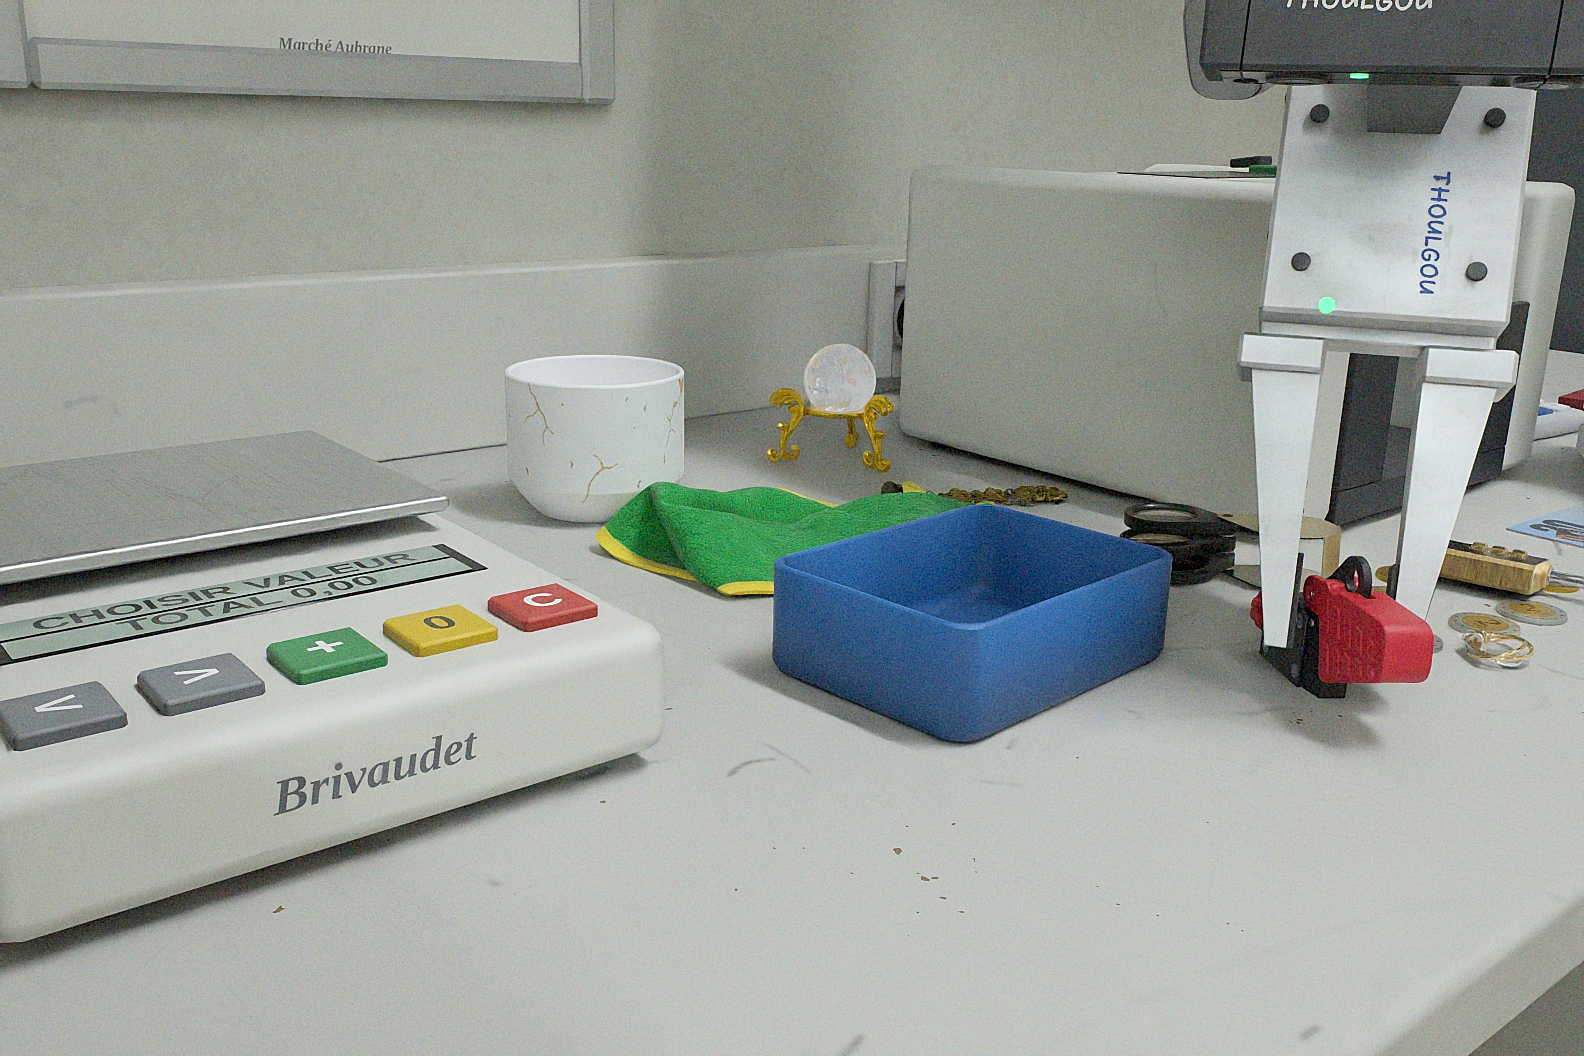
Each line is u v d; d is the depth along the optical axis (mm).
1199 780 413
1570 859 373
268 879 348
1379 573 601
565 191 821
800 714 452
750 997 306
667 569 583
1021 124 1048
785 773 411
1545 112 1218
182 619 392
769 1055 288
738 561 568
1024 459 750
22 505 455
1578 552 646
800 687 473
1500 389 453
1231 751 432
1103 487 720
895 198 986
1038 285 722
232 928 327
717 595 561
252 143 704
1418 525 456
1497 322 441
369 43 722
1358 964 324
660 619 533
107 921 329
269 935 325
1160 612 492
